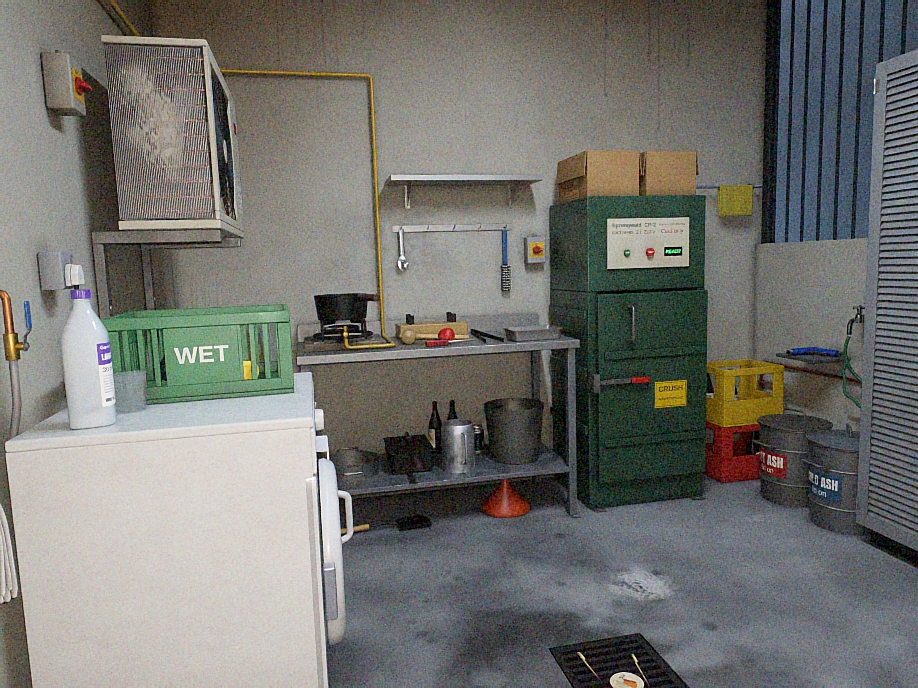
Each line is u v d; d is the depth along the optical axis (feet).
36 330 4.860
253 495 4.337
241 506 4.327
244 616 4.412
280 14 9.730
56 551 4.102
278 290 10.157
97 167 6.521
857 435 9.023
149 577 4.246
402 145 10.337
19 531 4.042
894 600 7.158
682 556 8.349
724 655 6.267
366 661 6.346
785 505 9.905
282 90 9.852
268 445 4.322
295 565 4.451
